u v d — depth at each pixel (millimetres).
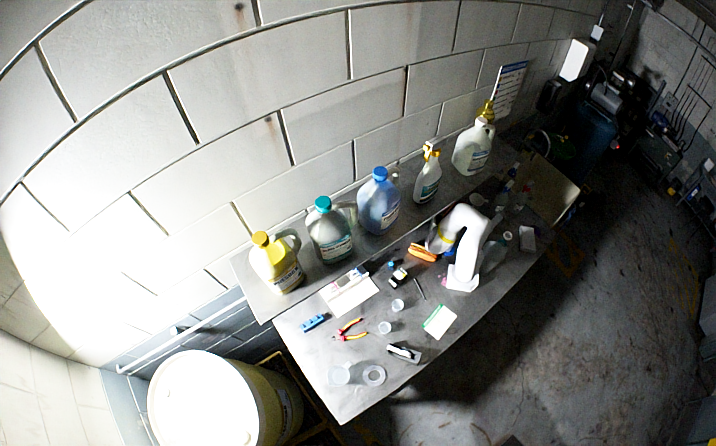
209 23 369
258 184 741
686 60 1771
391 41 645
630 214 2662
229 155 611
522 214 1566
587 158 2100
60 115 266
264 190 765
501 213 1570
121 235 526
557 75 1483
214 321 1069
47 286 399
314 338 1183
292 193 848
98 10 208
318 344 1167
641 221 2596
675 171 2881
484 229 949
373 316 1244
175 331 886
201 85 450
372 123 842
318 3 464
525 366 1817
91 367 673
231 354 1424
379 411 1694
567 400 1592
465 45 808
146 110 402
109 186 434
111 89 322
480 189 1675
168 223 613
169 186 550
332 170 888
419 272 1368
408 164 1095
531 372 1782
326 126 741
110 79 309
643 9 1971
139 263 617
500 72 1044
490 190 1671
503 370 1819
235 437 804
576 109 1984
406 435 1582
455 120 1121
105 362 730
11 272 281
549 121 2062
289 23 466
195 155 548
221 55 432
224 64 450
